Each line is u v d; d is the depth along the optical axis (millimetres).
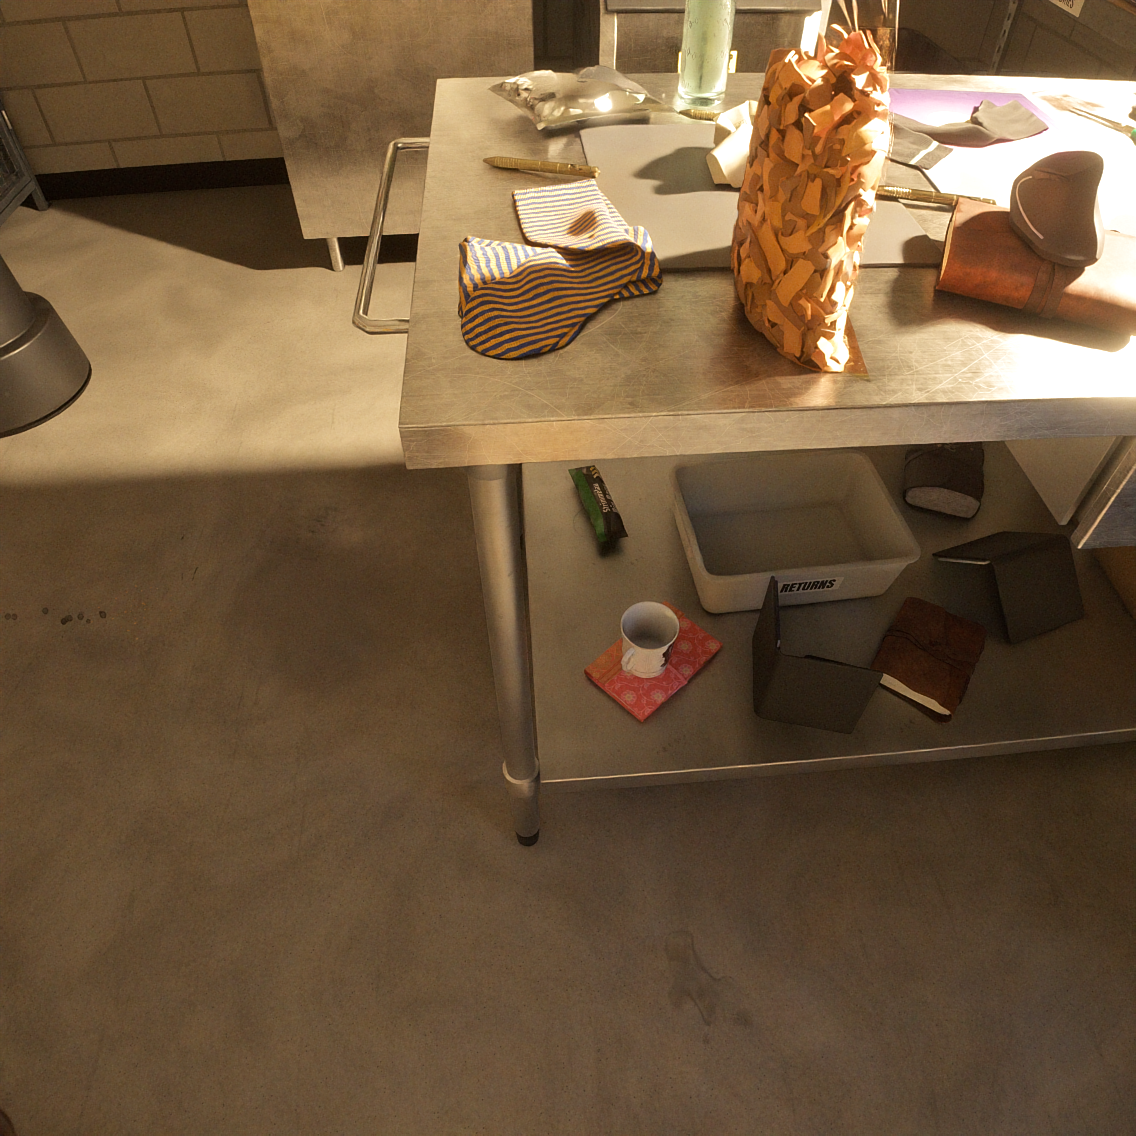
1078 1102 1022
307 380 2095
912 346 628
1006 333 643
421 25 1894
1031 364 614
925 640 1188
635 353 617
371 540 1712
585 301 654
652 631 1190
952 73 2026
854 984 1131
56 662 1496
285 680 1475
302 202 2201
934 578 1319
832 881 1232
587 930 1184
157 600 1599
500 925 1188
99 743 1383
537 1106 1031
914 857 1256
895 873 1239
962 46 2732
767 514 1411
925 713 1147
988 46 2693
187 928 1177
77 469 1864
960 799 1321
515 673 880
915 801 1320
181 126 2730
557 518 1407
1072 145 921
